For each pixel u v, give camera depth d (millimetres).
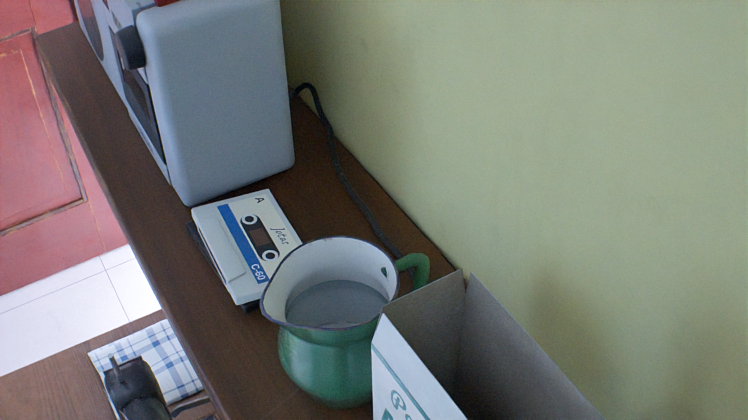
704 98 329
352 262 505
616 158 398
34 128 2031
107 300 2279
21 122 1999
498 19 443
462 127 524
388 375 366
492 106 483
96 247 2371
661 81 349
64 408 1140
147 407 873
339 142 712
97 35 751
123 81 701
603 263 441
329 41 660
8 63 1881
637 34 351
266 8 571
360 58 621
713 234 354
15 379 1175
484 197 533
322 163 692
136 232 638
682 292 388
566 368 518
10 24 1818
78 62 819
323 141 713
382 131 636
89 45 843
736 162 325
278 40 594
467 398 432
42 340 2174
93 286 2318
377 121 637
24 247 2228
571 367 512
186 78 571
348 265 508
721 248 352
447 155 557
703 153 342
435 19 502
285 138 655
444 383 432
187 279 602
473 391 422
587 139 414
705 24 312
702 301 376
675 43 332
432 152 575
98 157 706
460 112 519
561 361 520
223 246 591
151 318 1263
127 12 572
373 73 611
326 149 705
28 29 1854
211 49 568
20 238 2202
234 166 644
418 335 388
